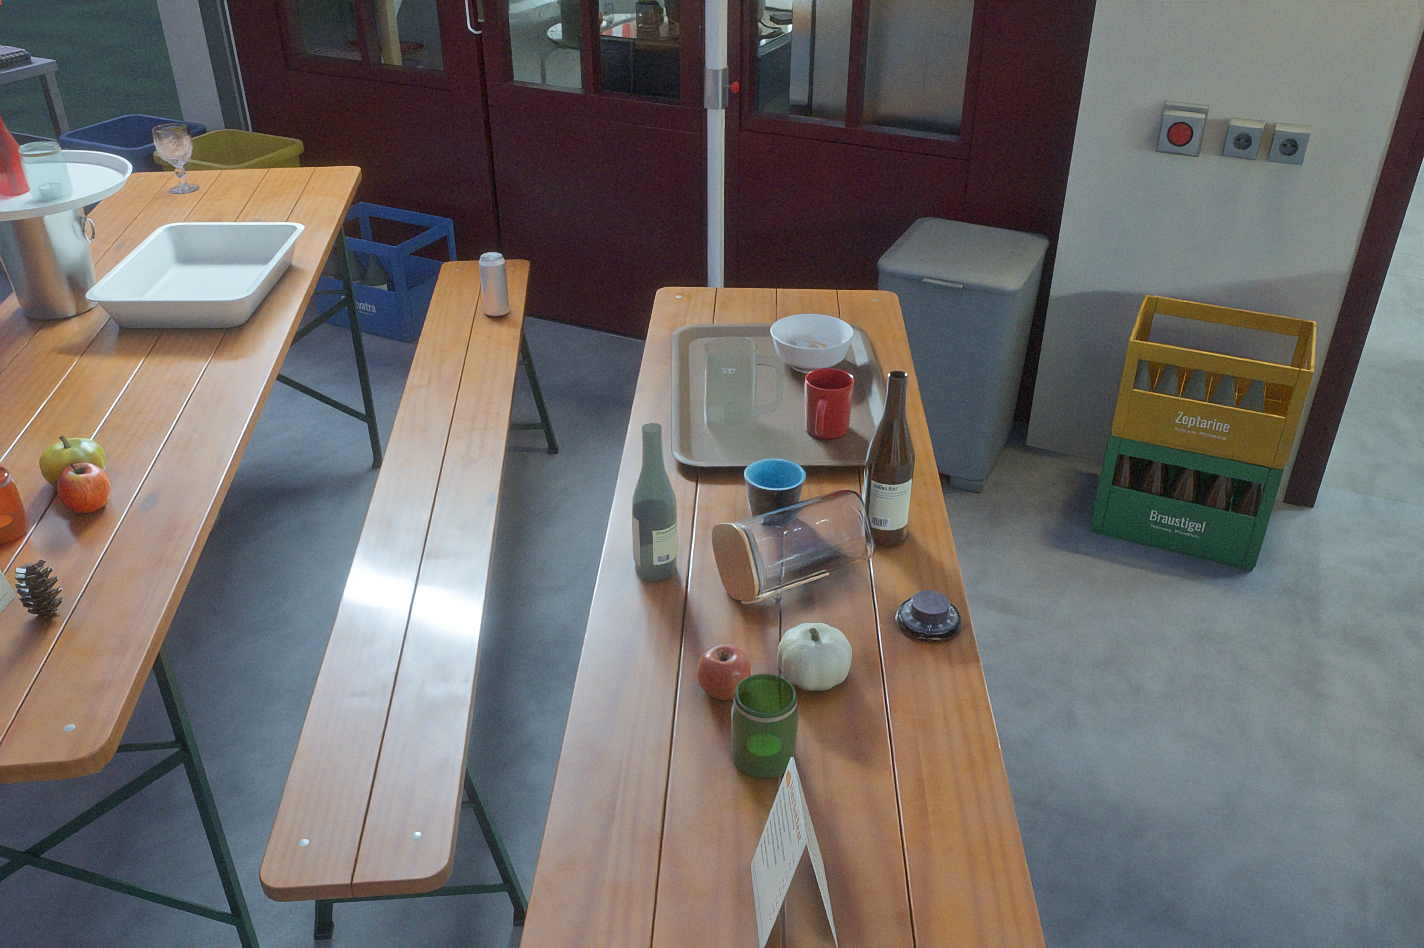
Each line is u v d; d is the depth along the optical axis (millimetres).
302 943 2029
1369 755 2415
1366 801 2310
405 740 1784
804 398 2071
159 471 1863
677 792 1298
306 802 1679
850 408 1941
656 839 1243
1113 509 3029
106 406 2043
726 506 1783
